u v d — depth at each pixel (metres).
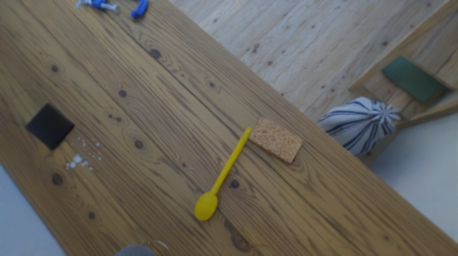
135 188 0.539
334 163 0.527
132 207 0.529
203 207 0.477
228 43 1.630
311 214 0.504
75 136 0.579
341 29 1.606
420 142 1.108
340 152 0.532
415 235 0.482
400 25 1.587
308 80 1.528
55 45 0.648
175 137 0.564
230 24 1.667
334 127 1.189
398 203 0.499
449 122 1.032
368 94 1.482
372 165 1.364
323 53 1.570
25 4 0.690
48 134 0.571
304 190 0.516
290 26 1.635
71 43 0.647
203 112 0.575
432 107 1.295
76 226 0.526
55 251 0.502
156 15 0.653
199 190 0.534
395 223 0.490
